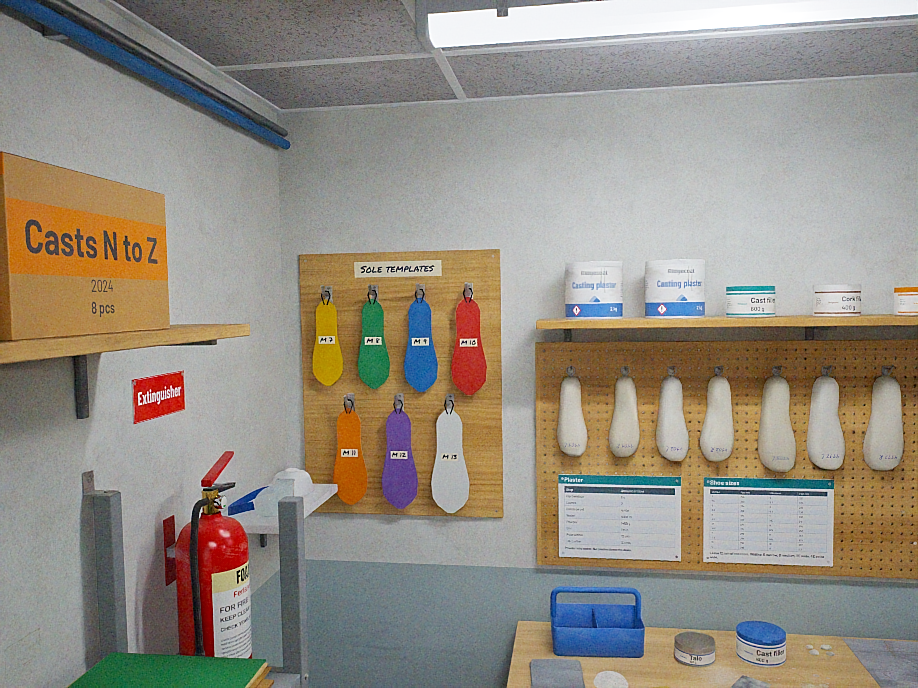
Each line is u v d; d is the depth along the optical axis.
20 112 1.193
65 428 1.293
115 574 1.341
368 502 2.251
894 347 1.990
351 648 2.303
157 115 1.587
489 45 1.681
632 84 2.007
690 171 2.060
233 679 1.203
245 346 2.006
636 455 2.112
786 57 1.800
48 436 1.251
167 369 1.620
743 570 2.088
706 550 2.096
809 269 2.029
